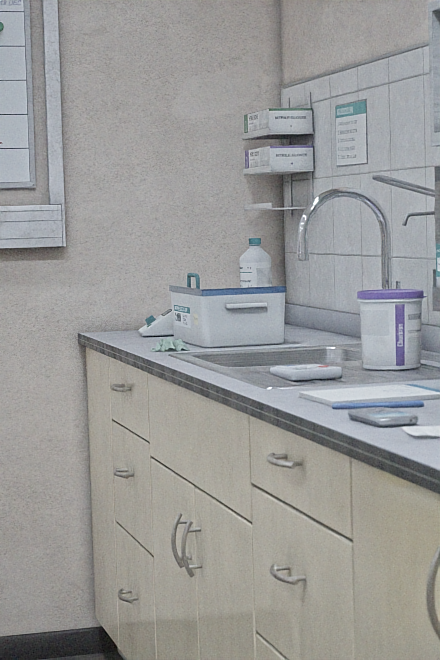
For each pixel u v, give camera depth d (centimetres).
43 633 409.9
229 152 416.5
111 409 375.5
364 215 359.7
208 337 345.4
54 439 408.4
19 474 406.4
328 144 382.1
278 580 243.6
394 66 337.0
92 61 404.7
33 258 403.7
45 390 406.9
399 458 184.8
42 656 409.8
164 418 318.4
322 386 261.5
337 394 241.6
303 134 394.3
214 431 278.6
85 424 410.4
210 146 414.9
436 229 288.8
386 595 196.8
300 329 396.2
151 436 331.8
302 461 228.5
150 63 409.0
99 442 393.8
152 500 333.9
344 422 215.1
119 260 410.1
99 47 404.9
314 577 225.5
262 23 416.7
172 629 320.6
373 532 200.4
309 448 225.0
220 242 417.4
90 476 409.5
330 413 225.4
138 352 340.4
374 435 201.6
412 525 187.0
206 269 416.8
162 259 413.3
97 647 413.8
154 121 410.3
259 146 418.7
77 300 407.7
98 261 408.5
